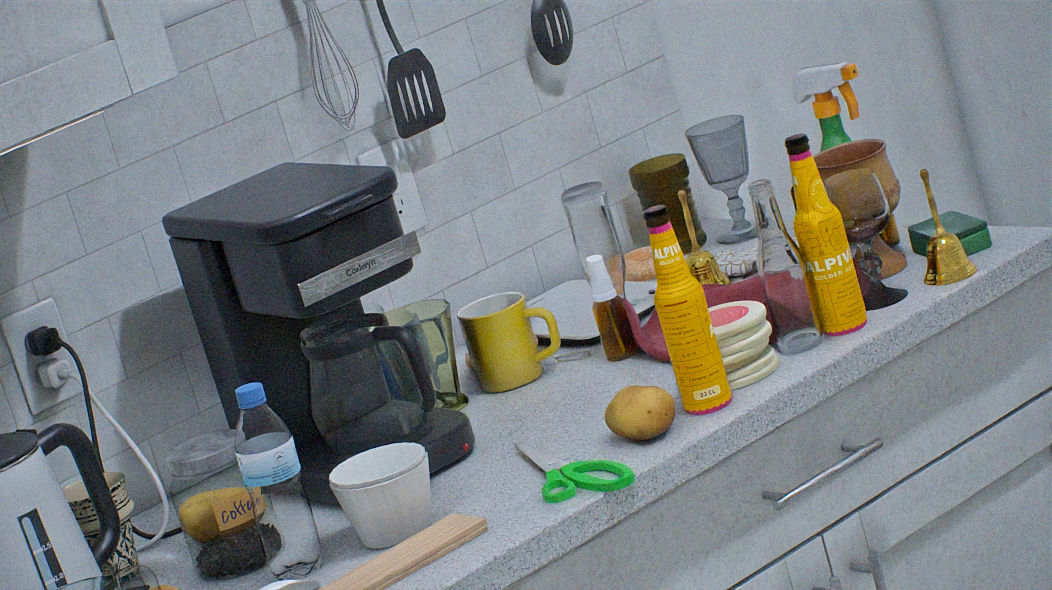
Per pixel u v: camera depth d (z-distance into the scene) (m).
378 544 2.999
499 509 3.013
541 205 3.705
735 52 3.915
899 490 3.288
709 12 3.883
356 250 3.104
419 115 3.517
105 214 3.311
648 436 3.069
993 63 4.106
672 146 3.838
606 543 3.021
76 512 3.093
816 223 3.200
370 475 3.060
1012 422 3.401
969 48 4.131
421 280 3.591
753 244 3.694
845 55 4.043
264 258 3.105
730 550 3.130
